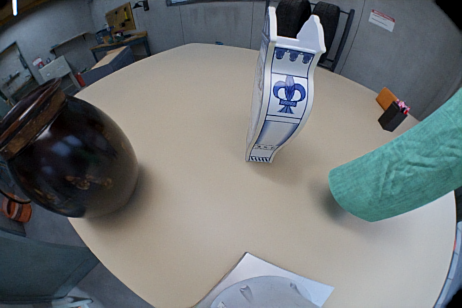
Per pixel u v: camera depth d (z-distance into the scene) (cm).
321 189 29.3
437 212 19.8
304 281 17.7
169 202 28.4
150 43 185.2
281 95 15.4
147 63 73.7
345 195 17.8
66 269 50.8
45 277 35.0
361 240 21.8
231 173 32.0
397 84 74.6
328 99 49.3
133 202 28.2
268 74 14.9
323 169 32.0
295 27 61.6
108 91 56.1
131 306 59.7
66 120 11.4
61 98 11.2
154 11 127.1
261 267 19.9
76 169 12.5
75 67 222.5
